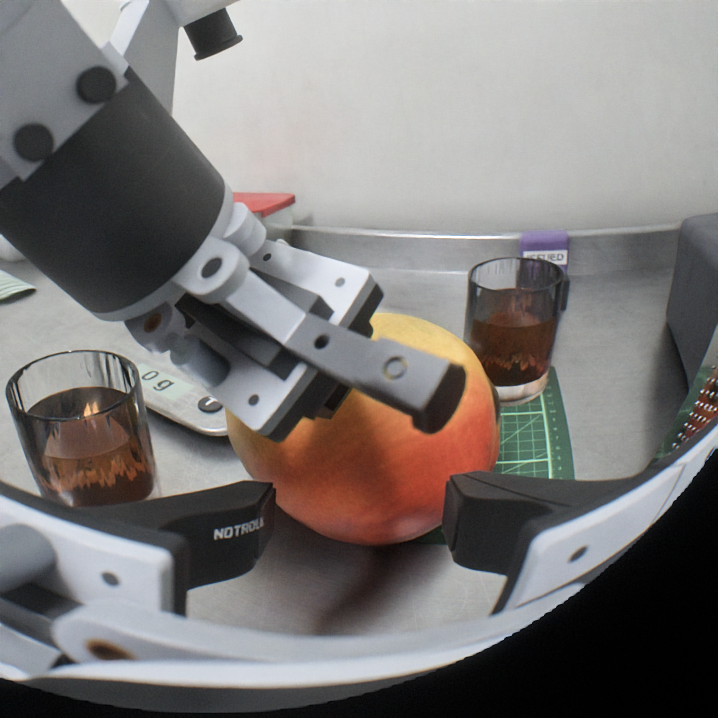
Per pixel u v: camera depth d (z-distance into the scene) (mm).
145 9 112
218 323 100
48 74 77
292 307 85
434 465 108
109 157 90
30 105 75
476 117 476
